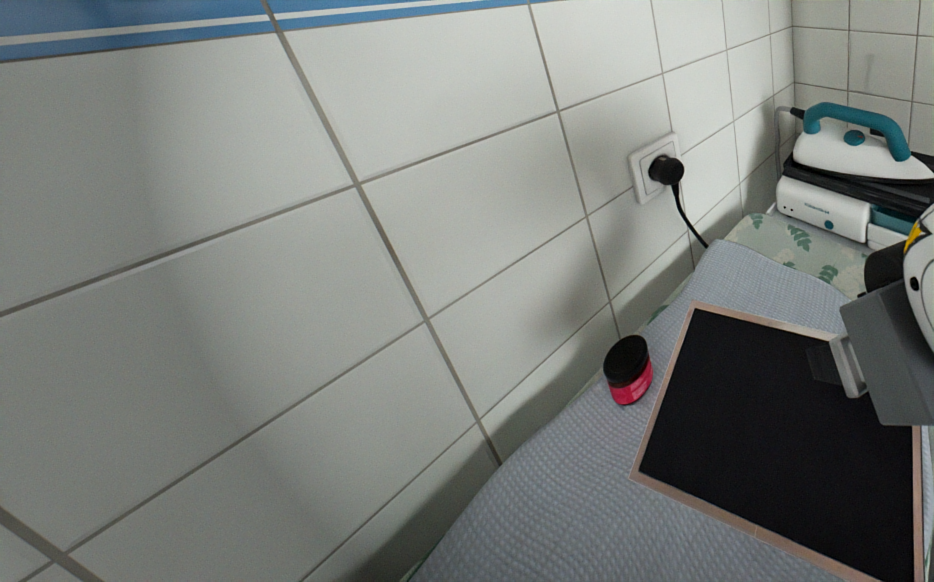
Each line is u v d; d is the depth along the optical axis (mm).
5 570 180
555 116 391
